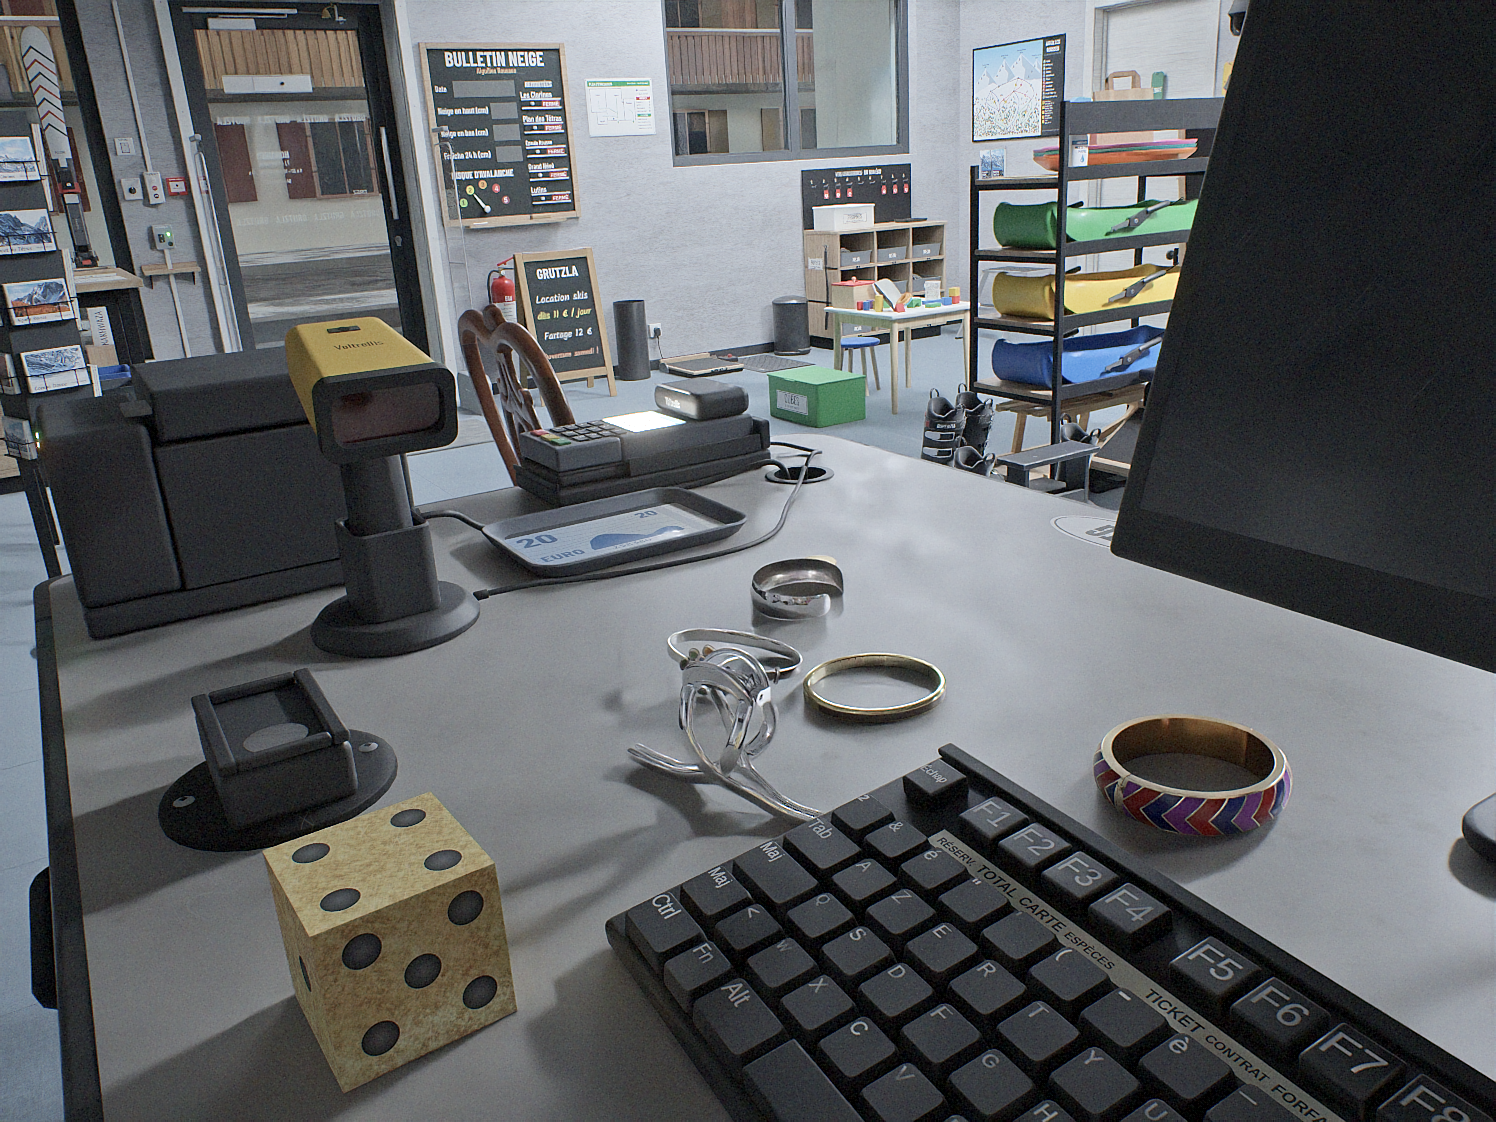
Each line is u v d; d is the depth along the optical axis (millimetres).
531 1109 300
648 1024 327
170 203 5829
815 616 614
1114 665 536
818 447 982
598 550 732
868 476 883
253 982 355
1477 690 492
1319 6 410
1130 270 4637
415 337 6872
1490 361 355
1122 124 3942
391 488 599
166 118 5729
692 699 429
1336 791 422
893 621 602
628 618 628
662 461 872
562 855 411
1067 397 4123
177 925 385
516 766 476
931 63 8079
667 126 7148
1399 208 381
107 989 355
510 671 569
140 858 426
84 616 632
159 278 5885
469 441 5698
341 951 298
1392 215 383
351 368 545
